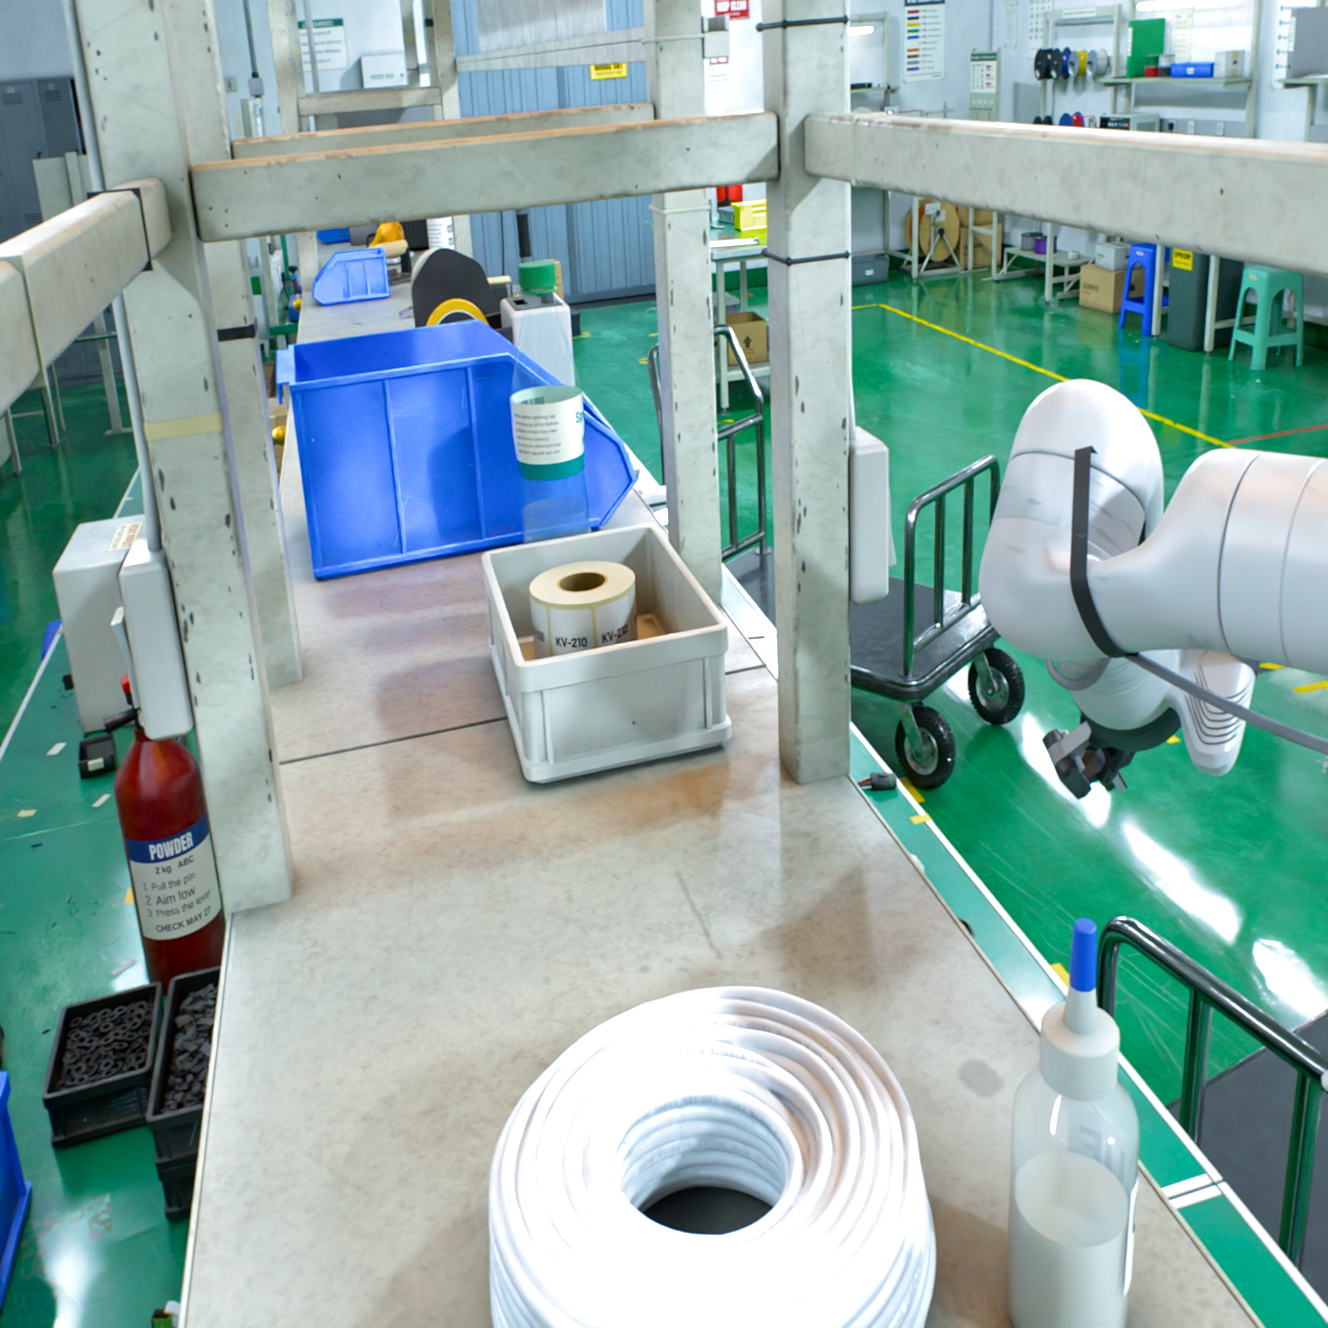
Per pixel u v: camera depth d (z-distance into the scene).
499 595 0.928
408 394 1.205
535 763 0.840
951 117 11.974
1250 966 3.005
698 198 1.009
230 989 0.681
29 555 6.402
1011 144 0.495
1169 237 0.407
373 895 0.749
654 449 7.286
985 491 6.206
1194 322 8.348
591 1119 0.490
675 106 0.985
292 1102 0.602
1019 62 11.443
